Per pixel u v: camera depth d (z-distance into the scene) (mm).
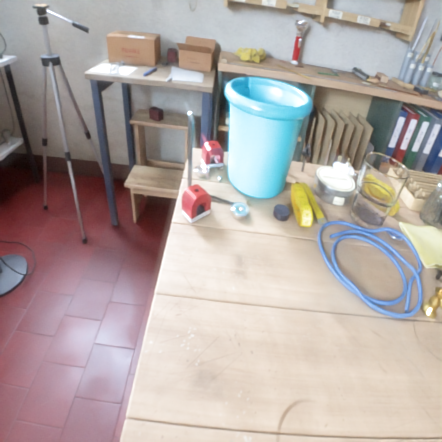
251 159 467
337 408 260
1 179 1933
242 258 394
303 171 608
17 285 1305
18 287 1306
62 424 929
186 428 237
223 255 395
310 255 414
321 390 272
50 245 1529
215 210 469
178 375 269
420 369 296
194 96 1759
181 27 1560
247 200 501
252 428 242
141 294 1367
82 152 1984
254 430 242
